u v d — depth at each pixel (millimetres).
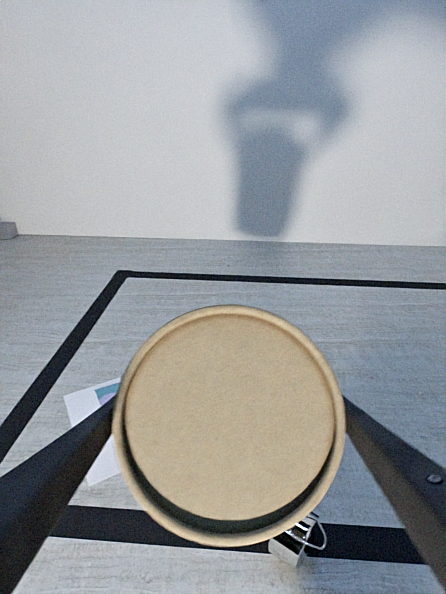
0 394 524
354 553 348
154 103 894
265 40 820
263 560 343
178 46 837
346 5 782
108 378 554
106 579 329
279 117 890
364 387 541
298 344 153
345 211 984
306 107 876
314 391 145
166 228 1038
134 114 908
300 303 746
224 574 333
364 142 903
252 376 147
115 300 752
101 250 975
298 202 981
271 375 148
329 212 988
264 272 867
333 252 972
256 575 333
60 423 480
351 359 595
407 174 930
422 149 901
